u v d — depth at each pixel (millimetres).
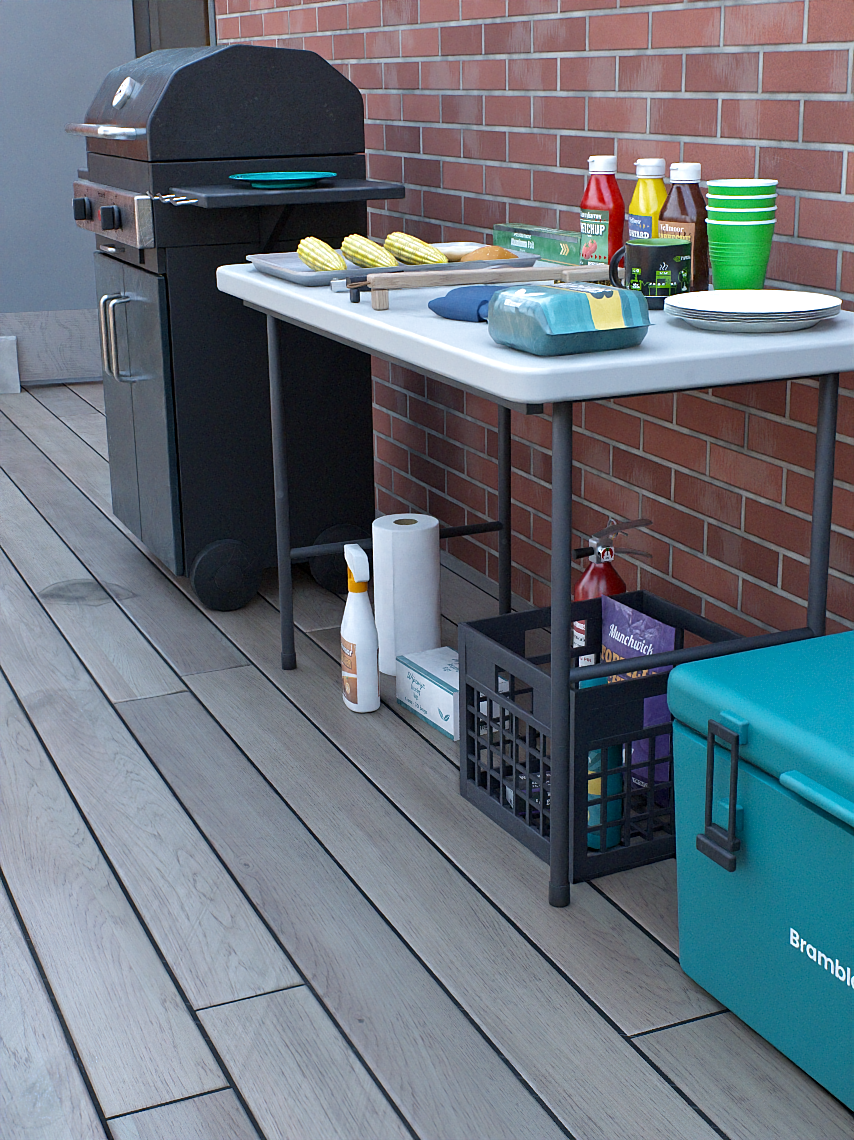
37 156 5697
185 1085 1820
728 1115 1750
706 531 2765
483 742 2439
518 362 1912
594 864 2258
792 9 2371
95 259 3675
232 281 2822
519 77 3163
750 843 1814
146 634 3288
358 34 3871
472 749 2511
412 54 3604
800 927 1755
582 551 2694
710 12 2557
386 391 4006
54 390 5855
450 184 3513
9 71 5600
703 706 1854
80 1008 1974
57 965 2070
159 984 2023
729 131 2553
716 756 1845
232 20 4717
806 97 2368
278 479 2971
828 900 1700
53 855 2363
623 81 2818
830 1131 1721
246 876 2289
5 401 5670
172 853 2361
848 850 1654
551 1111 1767
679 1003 1963
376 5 3751
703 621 2446
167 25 5752
